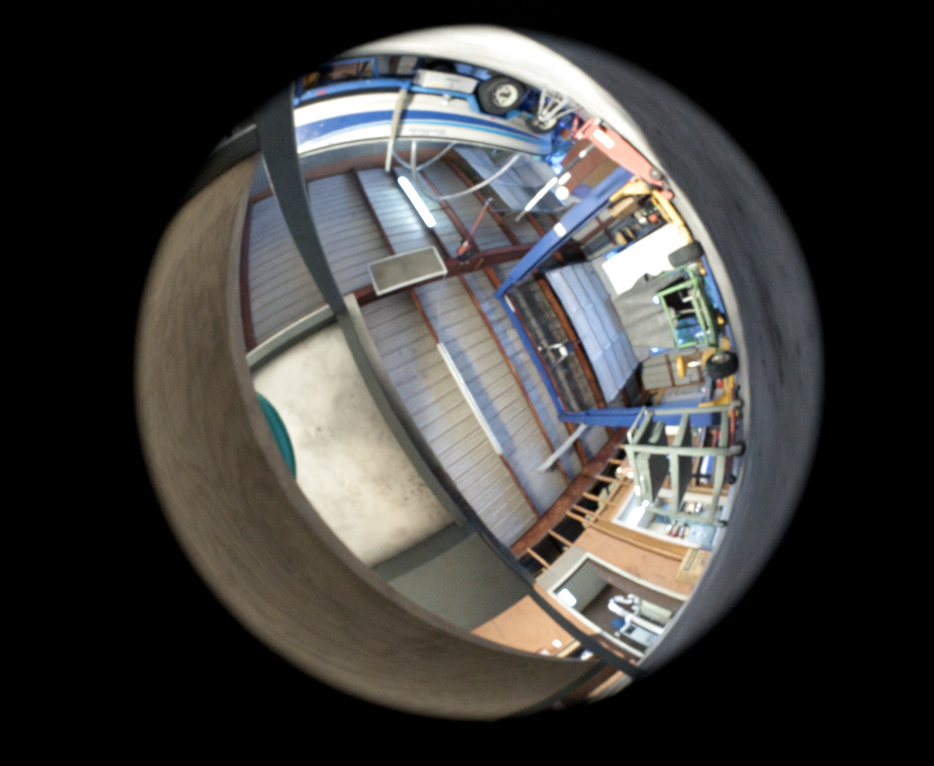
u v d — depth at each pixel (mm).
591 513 3263
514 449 4366
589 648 207
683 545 1322
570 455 5046
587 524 3189
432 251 3133
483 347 4464
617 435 5300
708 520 573
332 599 50
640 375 6223
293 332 500
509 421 4441
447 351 4071
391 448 634
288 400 512
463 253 3439
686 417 962
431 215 4557
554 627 1299
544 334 5162
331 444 555
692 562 849
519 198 4750
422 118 1145
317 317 540
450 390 3947
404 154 3989
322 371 579
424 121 1202
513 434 4425
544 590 2084
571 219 2009
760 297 97
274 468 62
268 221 2411
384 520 572
